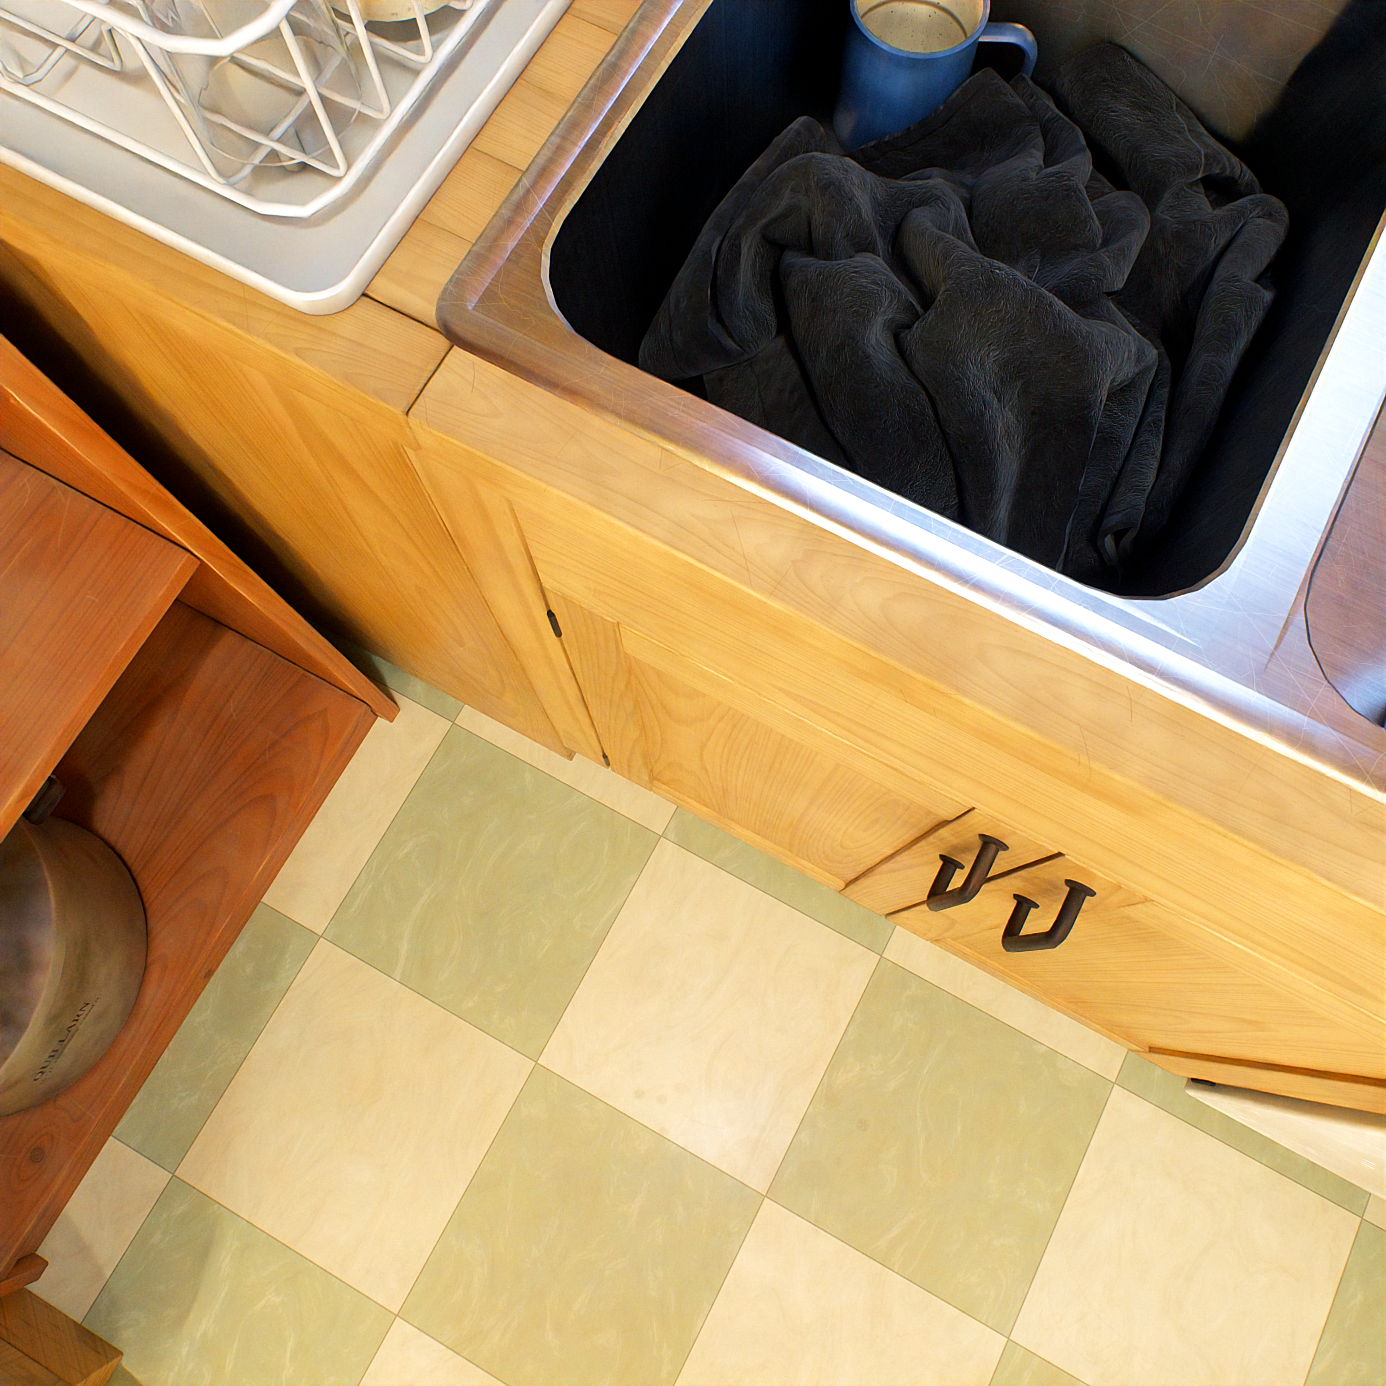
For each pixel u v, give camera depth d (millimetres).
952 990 1272
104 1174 1218
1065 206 570
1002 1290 1188
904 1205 1210
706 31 523
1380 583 628
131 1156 1223
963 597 434
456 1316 1180
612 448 451
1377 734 417
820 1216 1207
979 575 432
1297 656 425
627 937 1287
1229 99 631
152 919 1194
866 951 1283
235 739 1248
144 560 813
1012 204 569
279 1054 1252
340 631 1339
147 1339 1174
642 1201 1211
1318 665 424
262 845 1216
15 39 503
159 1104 1237
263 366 490
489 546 639
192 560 822
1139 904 629
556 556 589
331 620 1290
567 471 449
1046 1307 1183
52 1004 1011
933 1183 1216
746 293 599
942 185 574
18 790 768
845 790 771
